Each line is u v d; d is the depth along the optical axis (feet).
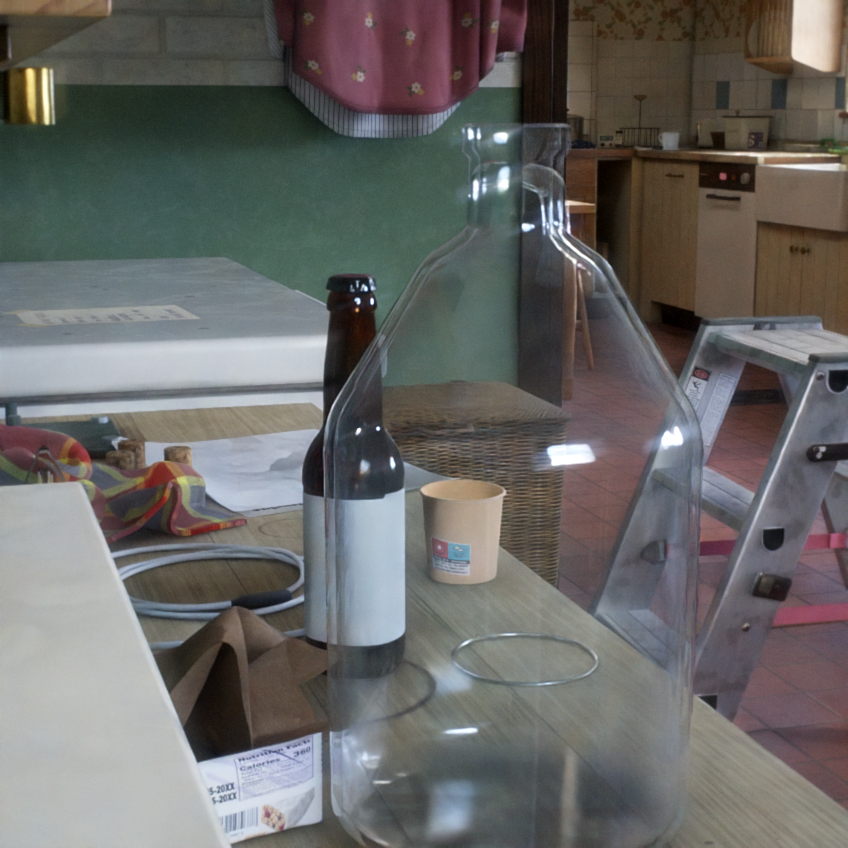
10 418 4.943
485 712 2.869
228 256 9.568
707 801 2.500
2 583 0.950
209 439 5.249
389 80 8.987
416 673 3.067
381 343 6.099
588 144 27.545
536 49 9.861
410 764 2.640
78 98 9.144
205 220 9.488
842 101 24.955
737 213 24.432
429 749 2.702
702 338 8.466
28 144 9.110
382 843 2.355
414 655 3.169
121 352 5.812
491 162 9.947
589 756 2.674
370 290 2.936
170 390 5.953
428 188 9.857
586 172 27.505
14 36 2.179
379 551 2.979
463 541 3.609
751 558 7.337
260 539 4.025
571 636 3.285
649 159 27.404
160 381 5.871
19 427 4.266
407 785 2.558
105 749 0.703
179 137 9.353
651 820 2.433
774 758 2.667
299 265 9.707
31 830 0.624
